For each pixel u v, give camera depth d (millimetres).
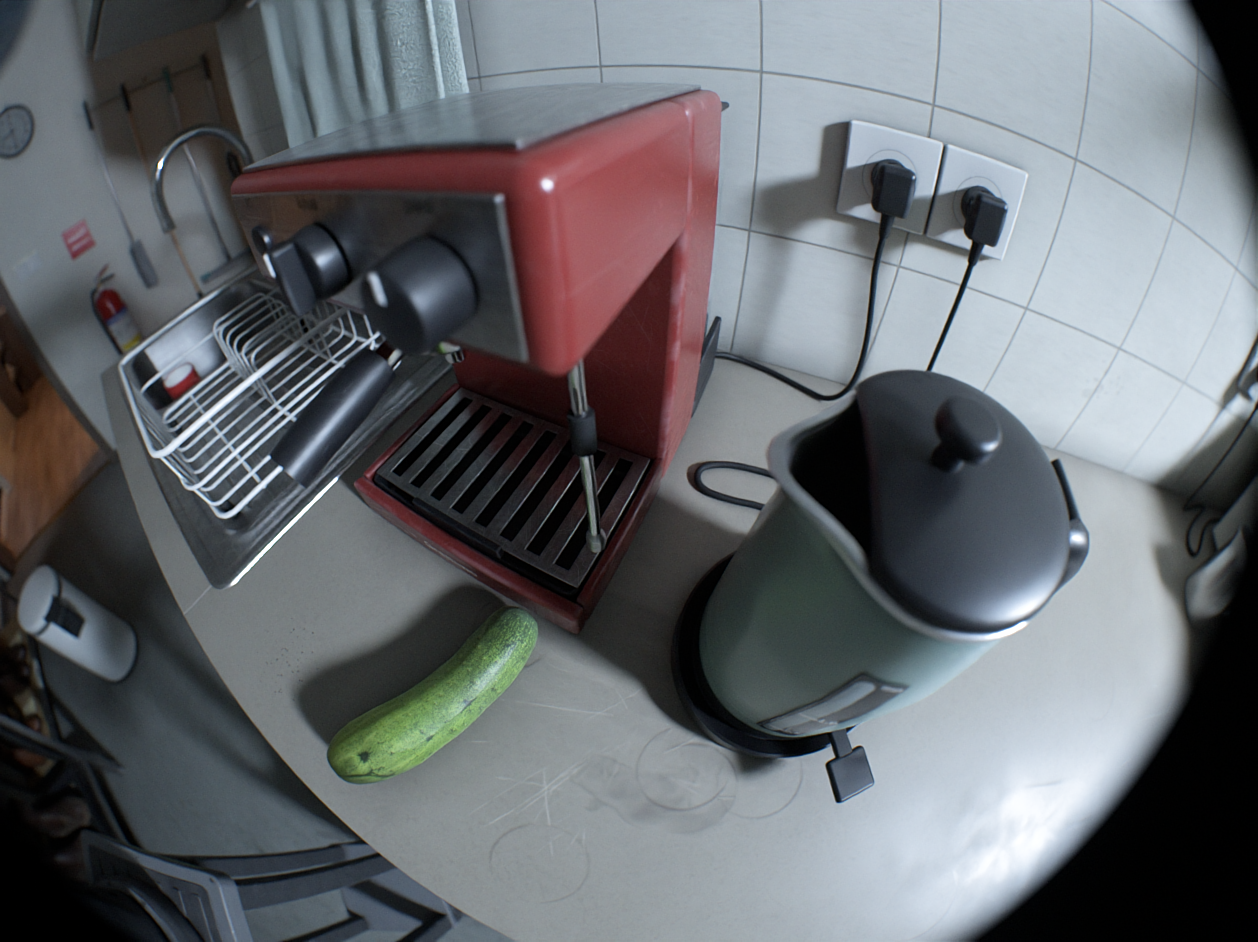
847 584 94
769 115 306
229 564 297
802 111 288
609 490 333
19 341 2194
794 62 266
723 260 412
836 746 136
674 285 227
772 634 125
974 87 186
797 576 116
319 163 141
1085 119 125
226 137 573
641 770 175
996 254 236
